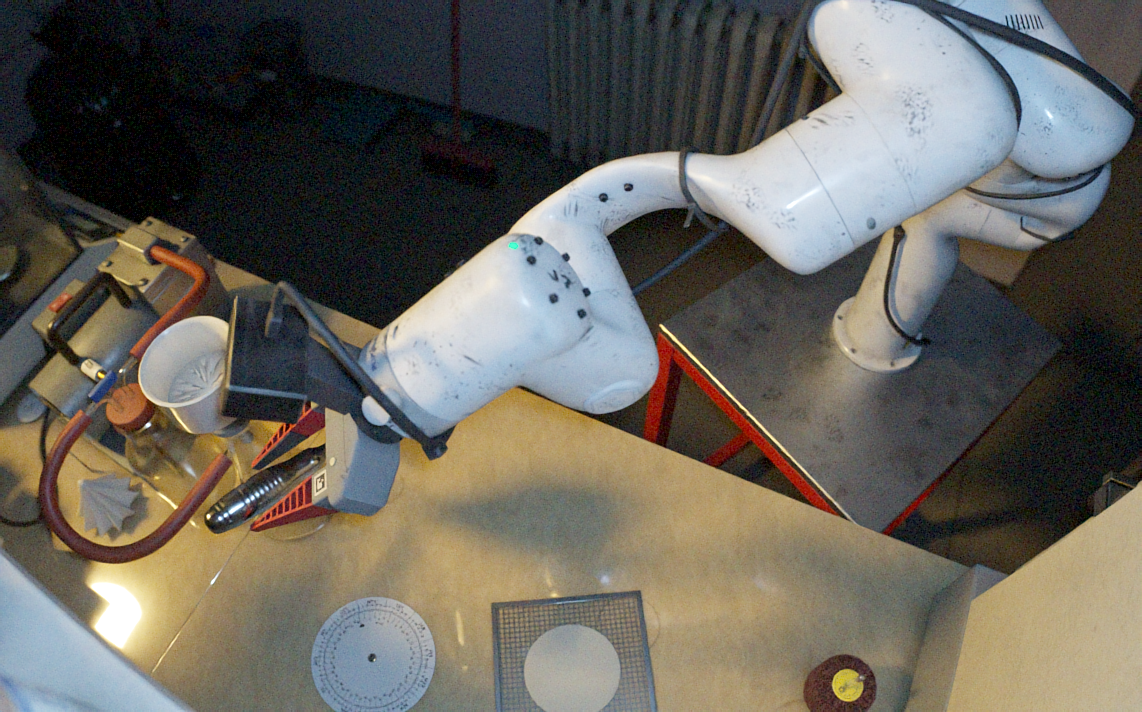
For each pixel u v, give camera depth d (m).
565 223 0.462
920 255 0.734
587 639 0.669
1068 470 1.594
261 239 2.147
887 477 0.799
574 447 0.797
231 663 0.656
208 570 0.715
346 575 0.713
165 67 2.515
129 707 0.232
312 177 2.311
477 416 0.824
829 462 0.814
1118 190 1.390
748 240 2.079
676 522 0.740
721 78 1.768
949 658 0.549
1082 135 0.381
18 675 0.236
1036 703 0.379
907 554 0.704
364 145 2.388
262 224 2.187
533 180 2.255
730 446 1.536
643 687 0.641
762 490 0.757
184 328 0.568
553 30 1.741
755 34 1.549
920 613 0.665
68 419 0.727
